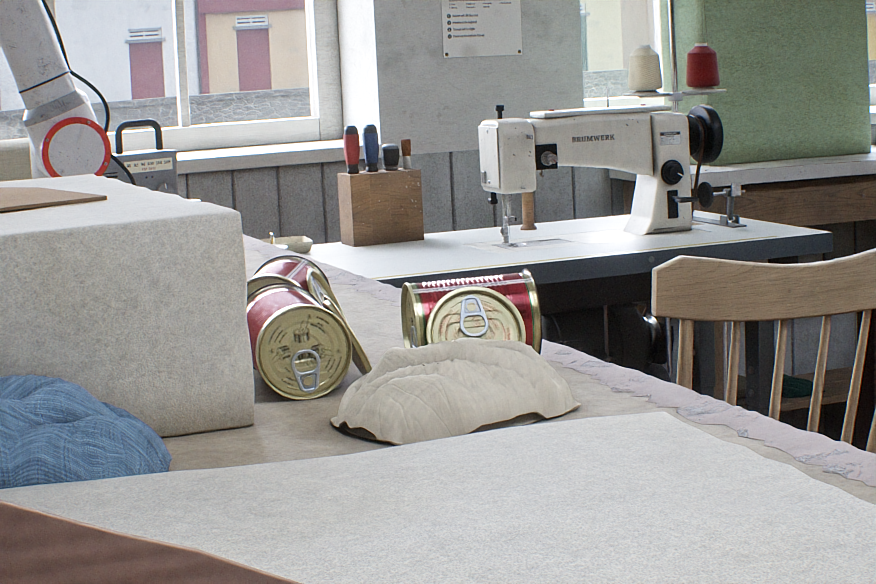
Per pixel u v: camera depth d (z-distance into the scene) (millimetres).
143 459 1146
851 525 894
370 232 3286
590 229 3376
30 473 1095
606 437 1134
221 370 1307
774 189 3822
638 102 4403
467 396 1254
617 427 1163
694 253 3035
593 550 881
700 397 1326
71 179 1783
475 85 3925
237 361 1311
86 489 1049
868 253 2319
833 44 4001
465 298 1475
